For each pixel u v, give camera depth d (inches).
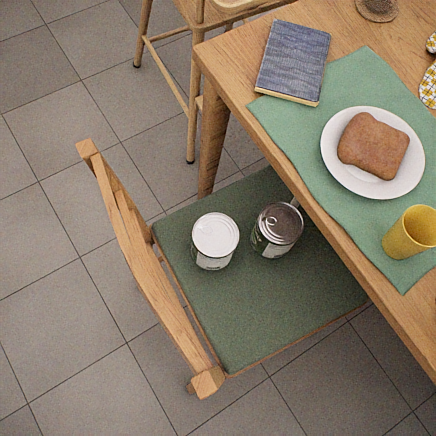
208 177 53.85
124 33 73.20
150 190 62.91
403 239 27.21
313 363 55.79
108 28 73.32
